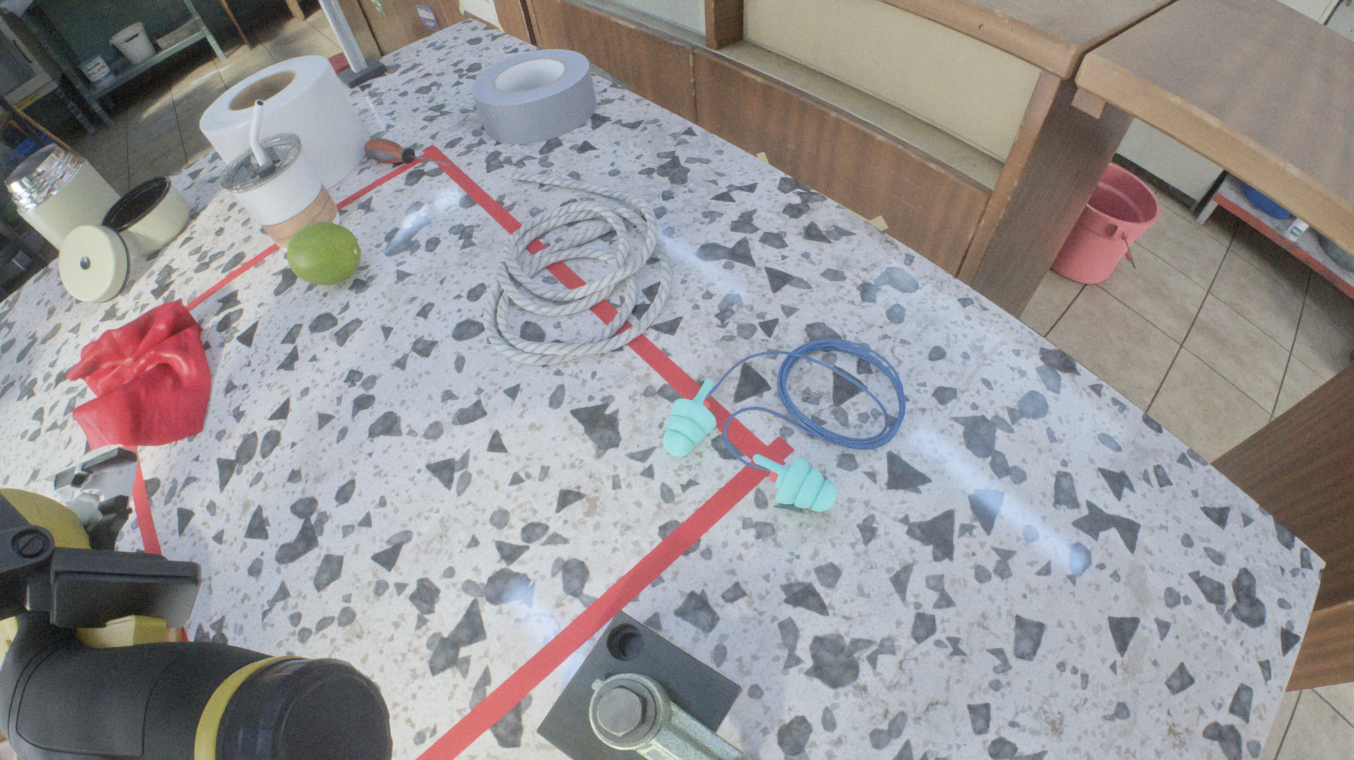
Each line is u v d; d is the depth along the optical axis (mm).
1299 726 869
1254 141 299
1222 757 252
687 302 417
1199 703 268
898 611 303
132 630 111
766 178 496
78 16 2036
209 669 94
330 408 369
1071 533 325
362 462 347
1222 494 337
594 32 808
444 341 399
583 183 482
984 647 292
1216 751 254
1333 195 277
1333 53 444
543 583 309
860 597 307
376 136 560
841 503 336
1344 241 285
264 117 415
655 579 312
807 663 289
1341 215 278
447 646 289
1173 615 296
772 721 274
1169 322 1421
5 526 91
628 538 324
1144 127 1641
